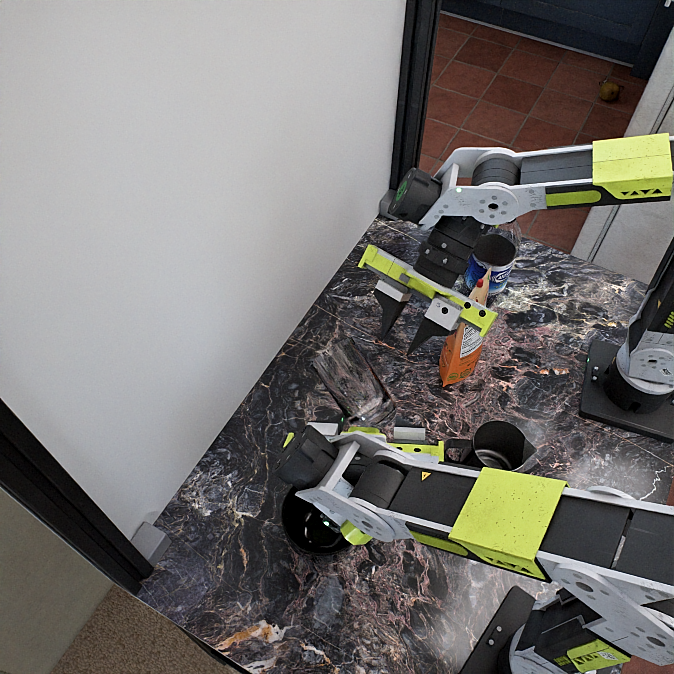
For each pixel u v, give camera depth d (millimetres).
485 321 777
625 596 419
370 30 851
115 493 750
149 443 774
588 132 2459
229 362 886
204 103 595
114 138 509
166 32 512
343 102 869
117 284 590
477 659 775
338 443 663
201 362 809
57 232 496
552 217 2200
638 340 878
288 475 632
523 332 1067
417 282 784
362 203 1111
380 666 784
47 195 472
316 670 781
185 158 603
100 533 689
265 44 644
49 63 426
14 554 1102
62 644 1398
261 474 923
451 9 2897
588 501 464
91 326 581
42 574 1209
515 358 1038
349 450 629
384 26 886
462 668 781
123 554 746
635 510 439
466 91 2600
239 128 665
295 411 981
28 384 538
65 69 440
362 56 862
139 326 651
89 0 434
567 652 555
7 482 503
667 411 967
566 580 445
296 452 626
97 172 508
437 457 726
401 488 574
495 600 828
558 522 465
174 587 835
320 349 1045
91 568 1376
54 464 549
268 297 914
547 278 1133
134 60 494
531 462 936
